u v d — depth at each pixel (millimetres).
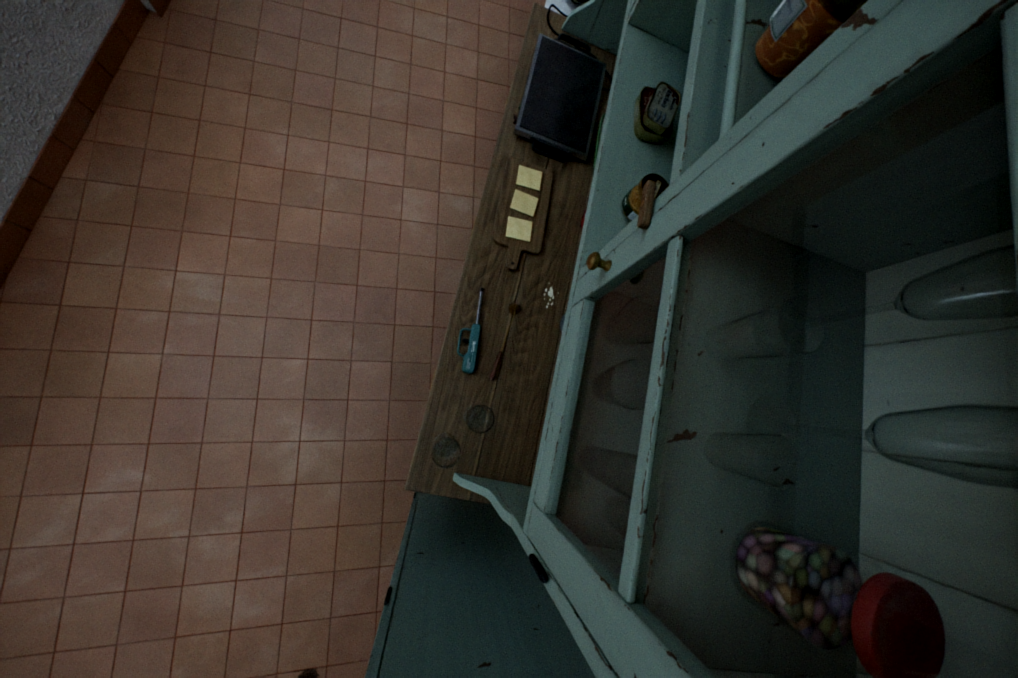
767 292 364
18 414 1374
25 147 1384
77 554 1358
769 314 360
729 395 335
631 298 624
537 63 1068
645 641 237
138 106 1623
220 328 1579
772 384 349
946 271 337
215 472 1500
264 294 1641
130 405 1462
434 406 892
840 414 365
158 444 1467
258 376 1588
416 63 1991
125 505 1413
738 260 360
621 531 560
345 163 1816
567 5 1224
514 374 954
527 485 921
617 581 306
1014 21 135
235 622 1446
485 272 974
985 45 151
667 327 310
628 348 609
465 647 601
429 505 1343
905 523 320
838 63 204
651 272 515
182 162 1634
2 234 1376
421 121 1949
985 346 300
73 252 1487
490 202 1007
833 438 358
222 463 1511
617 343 605
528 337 978
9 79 1294
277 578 1501
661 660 219
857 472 359
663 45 727
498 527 1267
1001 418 281
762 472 332
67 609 1330
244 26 1790
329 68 1865
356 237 1778
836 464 354
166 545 1427
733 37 339
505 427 928
